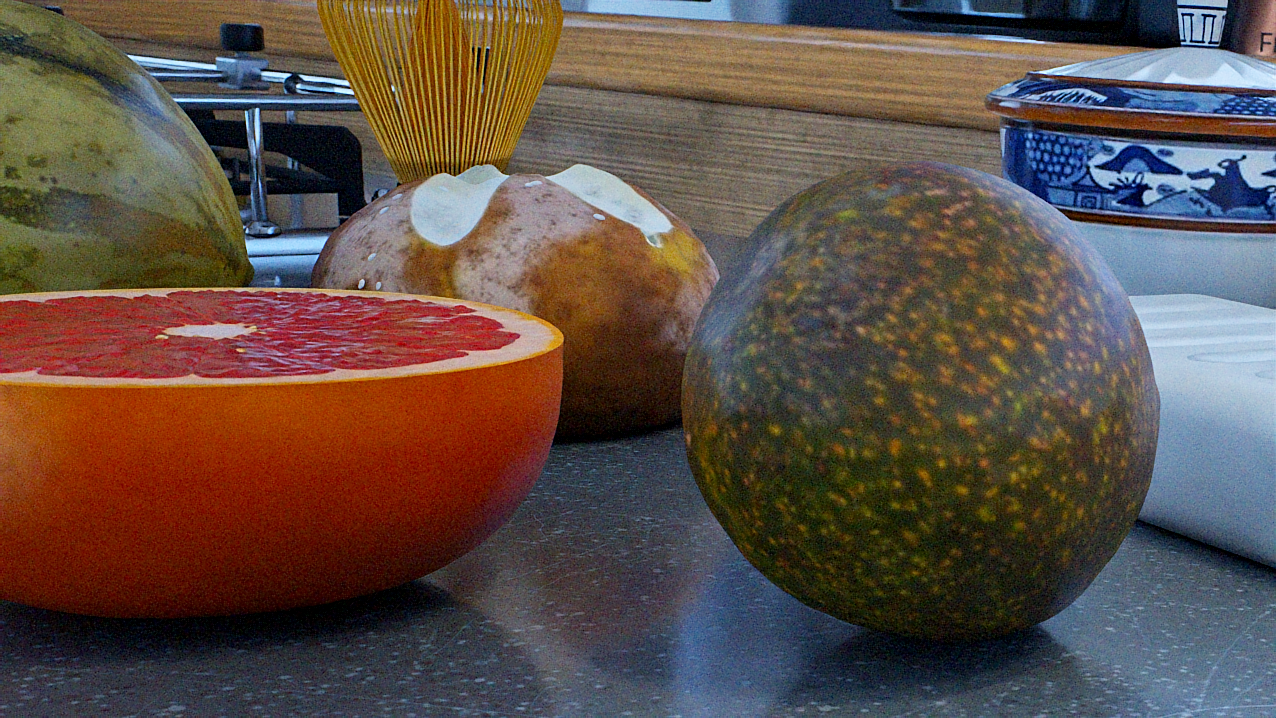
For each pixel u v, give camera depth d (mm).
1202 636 344
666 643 323
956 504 285
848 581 294
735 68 870
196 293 367
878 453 280
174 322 335
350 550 304
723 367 287
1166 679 320
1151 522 413
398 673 302
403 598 339
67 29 416
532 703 292
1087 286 299
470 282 438
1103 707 305
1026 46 761
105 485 282
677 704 295
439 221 450
